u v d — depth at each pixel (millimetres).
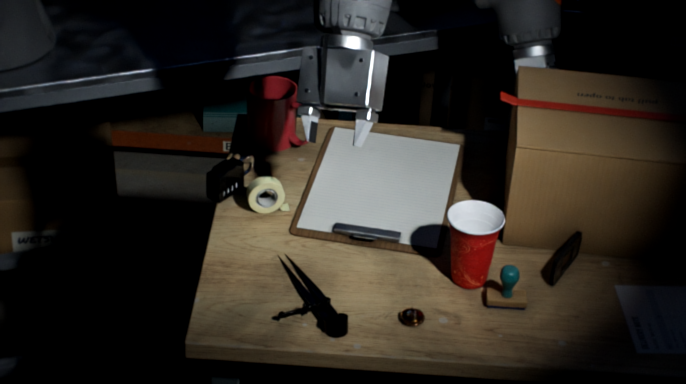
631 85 2032
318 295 1830
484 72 3392
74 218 2989
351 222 1986
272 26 2488
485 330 1799
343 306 1825
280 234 1958
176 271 3172
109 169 3054
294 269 1889
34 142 3133
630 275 1919
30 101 2272
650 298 1876
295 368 1803
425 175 2104
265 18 2514
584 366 1748
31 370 2592
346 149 2156
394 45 2497
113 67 2325
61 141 3143
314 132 1819
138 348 2665
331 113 3573
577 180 1890
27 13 2302
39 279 3064
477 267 1843
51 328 2975
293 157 2135
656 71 3326
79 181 3007
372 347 1757
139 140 3451
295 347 1749
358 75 1767
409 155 2151
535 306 1848
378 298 1844
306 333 1774
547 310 1842
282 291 1846
